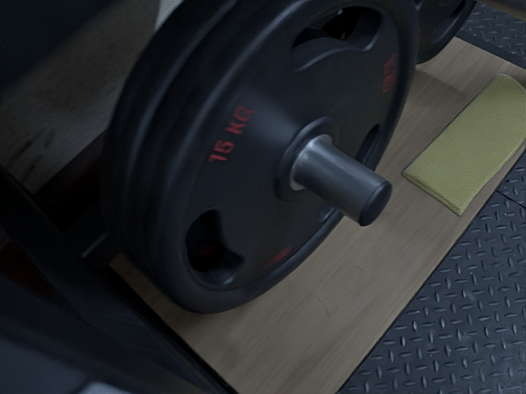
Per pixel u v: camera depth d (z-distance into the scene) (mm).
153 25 768
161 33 370
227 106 353
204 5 366
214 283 517
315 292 690
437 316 767
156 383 215
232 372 655
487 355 727
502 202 840
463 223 702
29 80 660
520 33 1013
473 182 726
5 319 118
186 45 359
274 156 457
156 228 379
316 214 612
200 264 556
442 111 800
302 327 669
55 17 83
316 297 686
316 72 432
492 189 720
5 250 746
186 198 378
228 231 469
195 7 368
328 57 433
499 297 765
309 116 465
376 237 714
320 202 601
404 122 801
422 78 839
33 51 84
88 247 477
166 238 386
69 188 780
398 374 736
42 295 863
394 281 679
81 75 719
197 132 346
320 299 684
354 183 460
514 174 861
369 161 647
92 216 494
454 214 711
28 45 82
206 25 360
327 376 633
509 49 997
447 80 828
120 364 186
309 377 636
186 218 405
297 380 637
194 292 470
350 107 520
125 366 191
